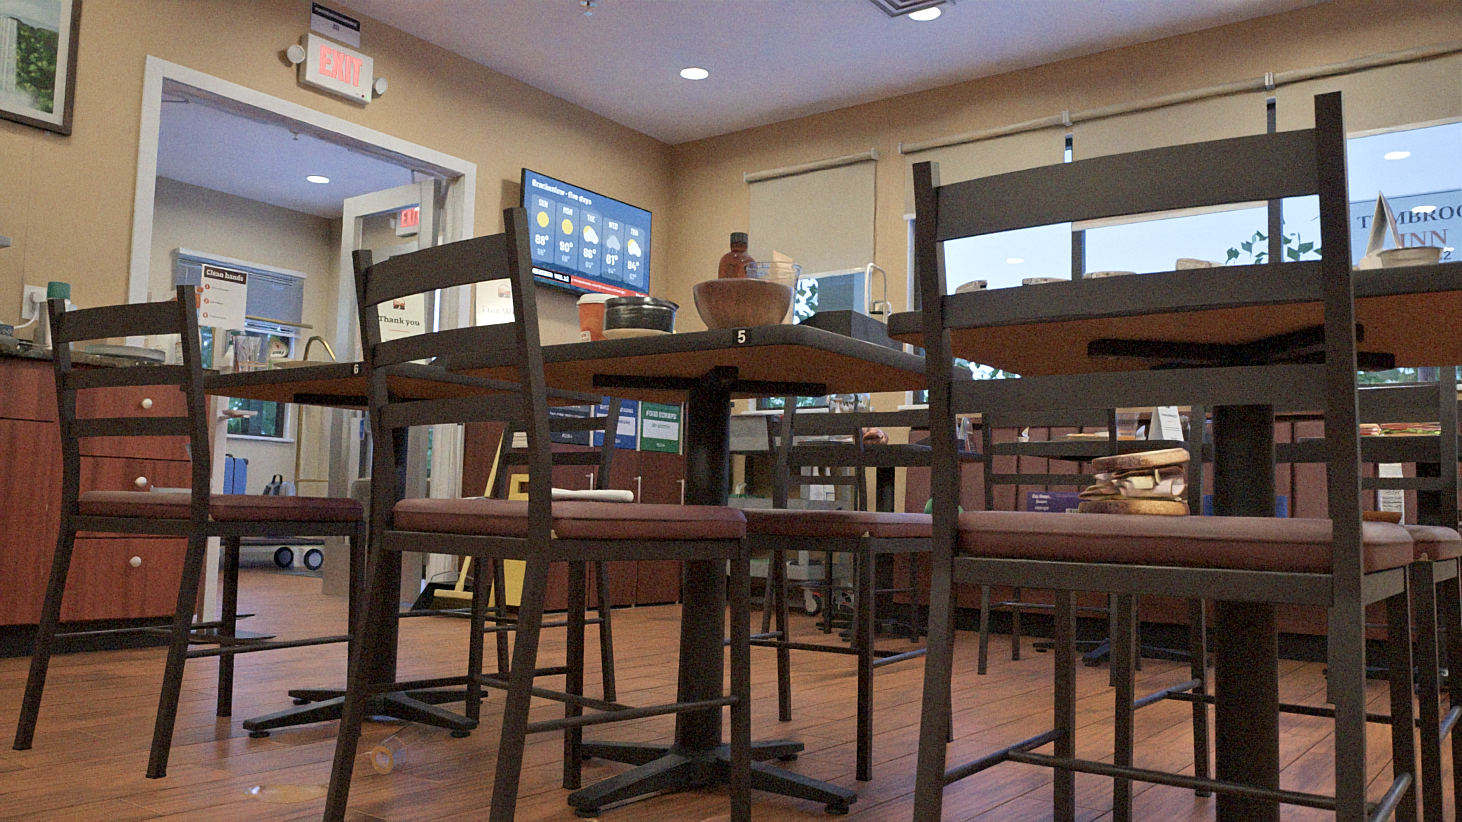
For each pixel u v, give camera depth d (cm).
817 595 585.0
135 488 353.4
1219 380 105.0
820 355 171.8
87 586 341.3
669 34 515.9
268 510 214.6
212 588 397.9
